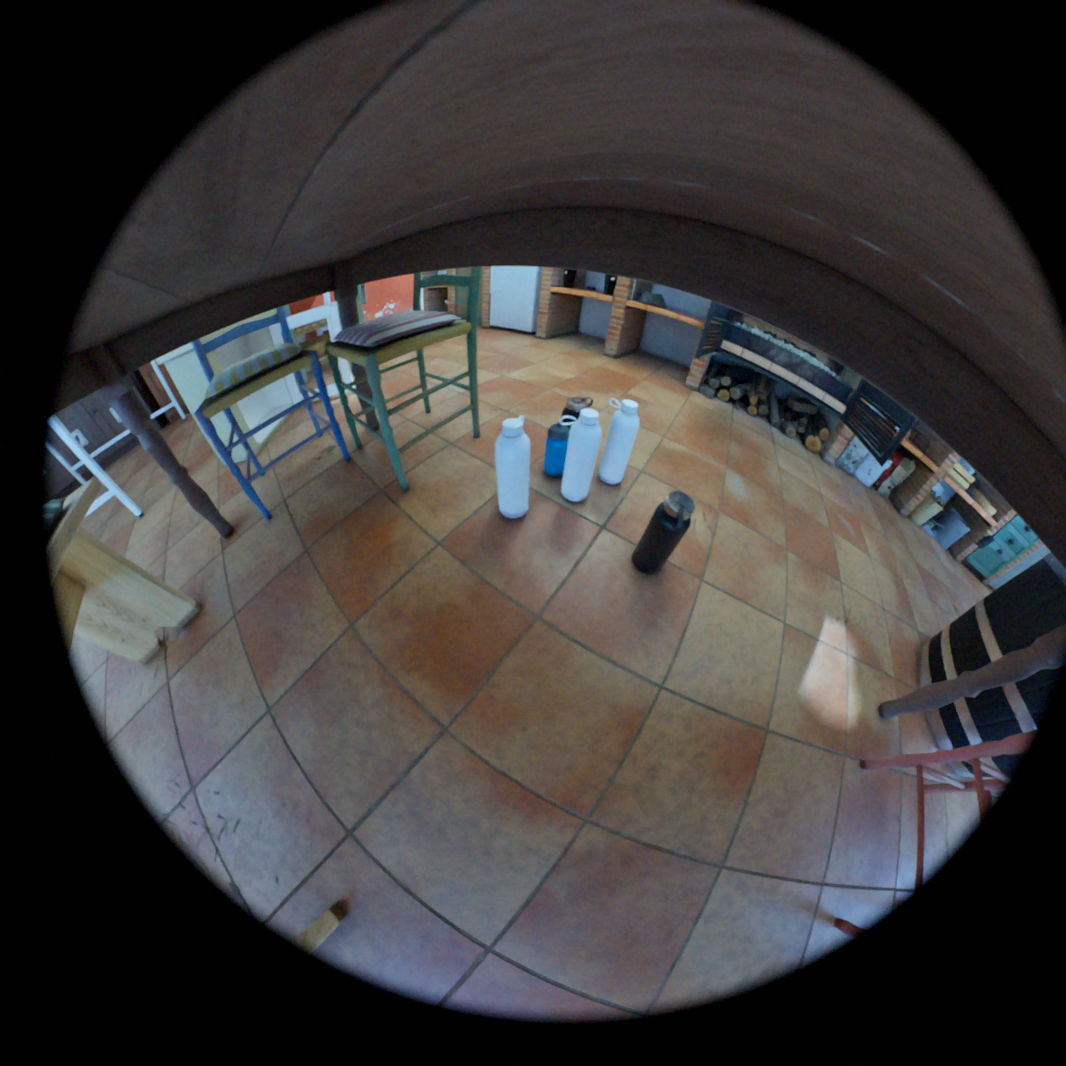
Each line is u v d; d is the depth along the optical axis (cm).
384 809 22.3
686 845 22.5
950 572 77.1
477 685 45.5
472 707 42.0
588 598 63.5
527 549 71.4
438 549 67.2
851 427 111.2
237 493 63.4
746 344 141.6
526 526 76.7
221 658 27.6
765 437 146.4
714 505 92.6
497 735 38.7
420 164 9.8
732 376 170.3
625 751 38.4
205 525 49.0
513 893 15.5
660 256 24.0
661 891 15.8
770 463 123.1
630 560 72.6
